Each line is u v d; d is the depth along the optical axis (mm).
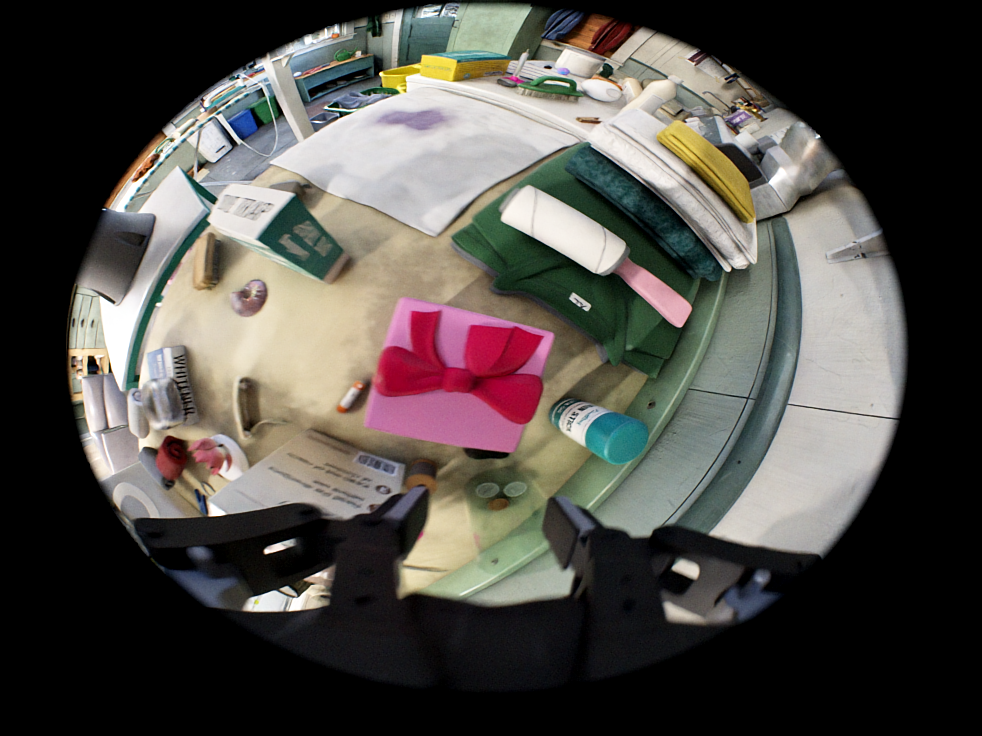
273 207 90
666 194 155
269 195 89
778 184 107
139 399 111
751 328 182
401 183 219
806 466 56
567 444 261
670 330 247
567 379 259
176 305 161
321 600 170
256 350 197
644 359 245
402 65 780
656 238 222
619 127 119
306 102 782
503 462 247
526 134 245
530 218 171
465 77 204
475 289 240
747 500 86
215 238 159
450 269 235
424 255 230
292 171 190
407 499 73
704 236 179
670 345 247
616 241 175
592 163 172
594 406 209
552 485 259
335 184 202
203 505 147
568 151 221
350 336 218
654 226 201
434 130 222
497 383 148
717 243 165
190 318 170
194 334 173
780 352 130
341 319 216
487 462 244
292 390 206
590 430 177
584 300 232
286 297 203
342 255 199
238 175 790
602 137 132
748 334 183
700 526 100
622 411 274
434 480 192
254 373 196
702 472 144
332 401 215
